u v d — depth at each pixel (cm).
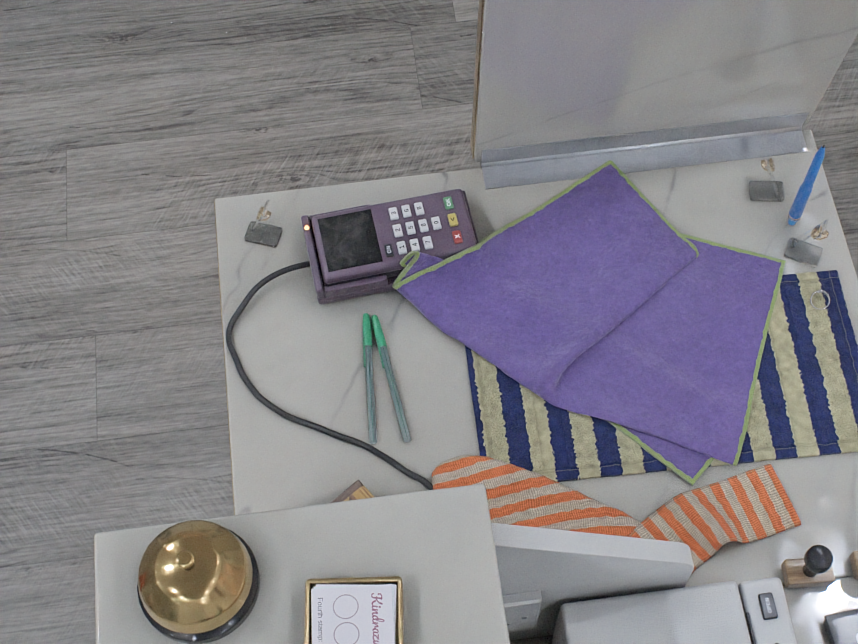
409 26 253.2
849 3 125.9
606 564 106.4
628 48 128.4
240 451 132.9
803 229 143.8
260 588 93.9
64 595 204.3
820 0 124.7
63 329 224.9
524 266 141.8
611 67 131.4
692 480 130.3
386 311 139.9
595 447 132.3
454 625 92.6
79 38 252.8
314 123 243.4
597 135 145.0
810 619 124.7
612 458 131.7
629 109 140.3
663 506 129.2
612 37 126.1
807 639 123.9
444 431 133.7
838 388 134.8
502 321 137.9
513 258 142.0
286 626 92.7
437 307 138.3
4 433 216.5
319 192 146.6
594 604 113.0
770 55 133.4
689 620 112.2
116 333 224.4
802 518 129.2
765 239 143.3
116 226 233.9
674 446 131.9
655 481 131.0
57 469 213.6
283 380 136.4
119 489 211.9
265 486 131.3
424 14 254.5
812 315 138.6
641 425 131.9
